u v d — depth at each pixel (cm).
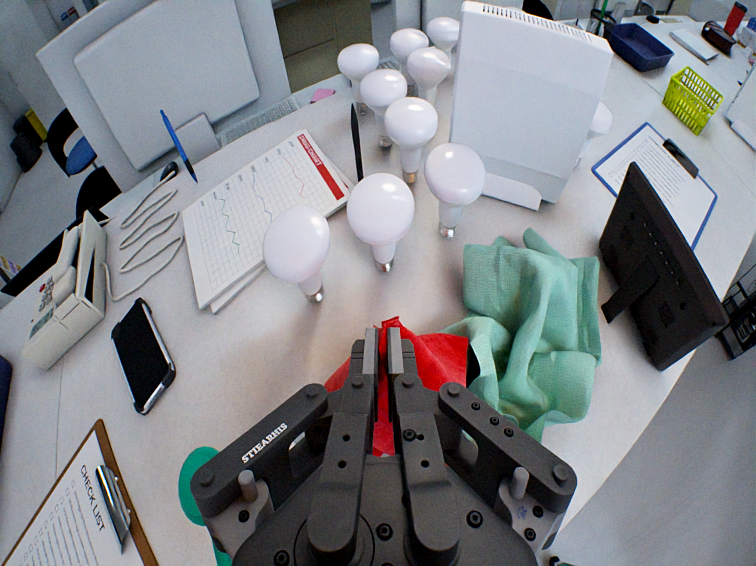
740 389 113.9
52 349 35.0
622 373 32.1
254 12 52.3
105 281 43.7
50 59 34.2
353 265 41.7
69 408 33.1
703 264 37.9
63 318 34.4
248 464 8.5
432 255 41.7
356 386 11.7
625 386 31.3
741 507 87.7
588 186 46.4
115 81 42.3
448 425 11.1
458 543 6.2
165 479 29.5
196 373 35.7
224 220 45.6
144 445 31.3
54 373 35.7
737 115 54.7
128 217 50.2
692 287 22.5
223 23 48.0
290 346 36.9
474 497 7.8
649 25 89.8
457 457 11.2
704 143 53.2
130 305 41.0
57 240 50.0
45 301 37.1
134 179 58.9
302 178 48.4
